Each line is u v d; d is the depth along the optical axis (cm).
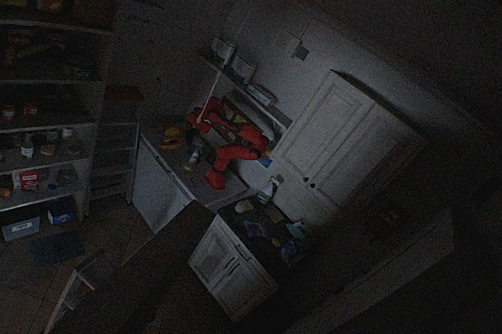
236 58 218.0
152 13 171.3
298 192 223.2
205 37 234.1
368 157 151.8
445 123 151.1
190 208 29.9
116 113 226.2
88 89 173.2
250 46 226.4
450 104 146.3
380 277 101.3
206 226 29.0
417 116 160.3
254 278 195.4
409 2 50.1
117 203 268.4
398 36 96.4
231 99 250.1
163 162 223.3
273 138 229.6
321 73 193.5
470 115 140.1
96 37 155.2
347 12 120.7
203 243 224.9
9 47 115.3
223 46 223.3
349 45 177.4
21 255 184.9
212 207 218.5
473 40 43.9
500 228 81.0
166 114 270.5
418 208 169.4
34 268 183.6
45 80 130.6
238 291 208.7
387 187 179.8
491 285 59.1
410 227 174.5
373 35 143.6
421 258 81.5
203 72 264.2
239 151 206.5
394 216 176.3
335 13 154.7
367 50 170.3
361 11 95.7
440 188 159.1
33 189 184.5
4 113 133.2
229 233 202.5
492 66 48.8
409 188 171.0
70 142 192.8
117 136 228.4
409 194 171.6
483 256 71.8
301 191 221.3
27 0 107.2
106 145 219.1
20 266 178.8
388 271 99.2
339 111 157.2
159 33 200.1
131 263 21.8
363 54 173.0
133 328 27.3
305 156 176.4
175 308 216.8
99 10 128.7
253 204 224.9
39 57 143.0
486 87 70.6
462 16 37.4
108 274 140.8
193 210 29.8
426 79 149.7
